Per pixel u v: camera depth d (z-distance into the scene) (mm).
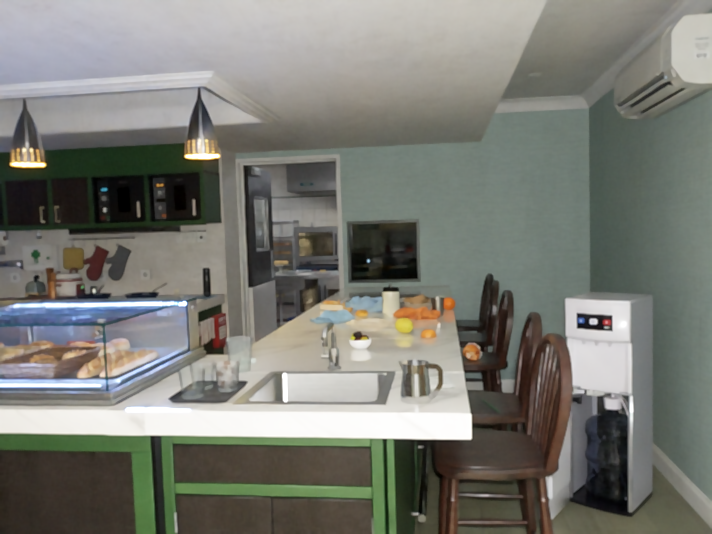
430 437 1713
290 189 9343
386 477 1842
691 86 2787
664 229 3496
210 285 5126
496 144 5307
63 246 5476
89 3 1933
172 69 2726
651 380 3233
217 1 1949
